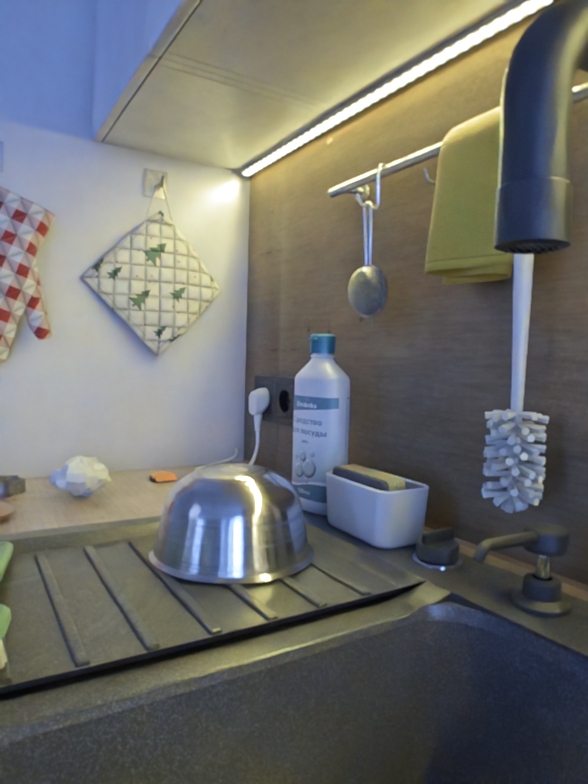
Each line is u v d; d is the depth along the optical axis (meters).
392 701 0.421
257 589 0.478
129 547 0.573
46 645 0.370
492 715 0.411
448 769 0.433
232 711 0.347
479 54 0.576
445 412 0.628
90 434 0.918
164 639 0.386
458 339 0.611
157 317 0.930
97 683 0.324
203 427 1.026
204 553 0.489
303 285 0.882
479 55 0.576
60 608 0.420
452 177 0.534
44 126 0.845
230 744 0.347
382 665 0.413
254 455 0.976
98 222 0.900
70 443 0.902
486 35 0.549
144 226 0.913
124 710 0.309
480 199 0.510
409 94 0.669
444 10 0.526
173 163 0.960
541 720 0.376
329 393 0.663
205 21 0.557
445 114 0.620
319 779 0.387
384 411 0.719
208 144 0.894
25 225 0.790
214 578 0.484
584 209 0.482
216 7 0.533
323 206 0.831
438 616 0.432
